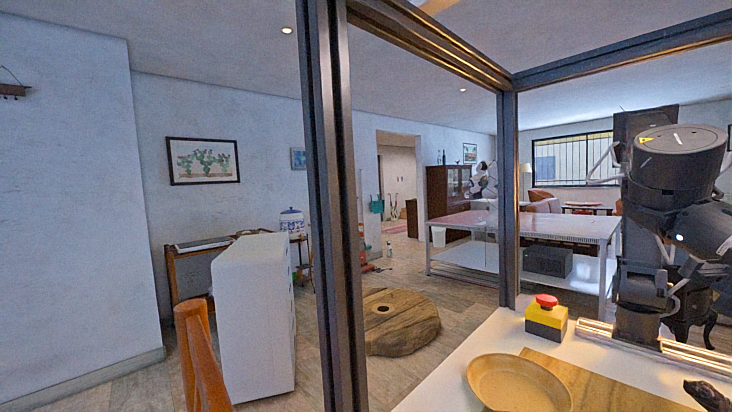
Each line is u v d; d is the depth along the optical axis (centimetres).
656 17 183.2
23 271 149.3
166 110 238.7
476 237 526.0
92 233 168.6
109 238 174.1
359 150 394.9
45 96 153.5
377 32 35.1
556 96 371.2
